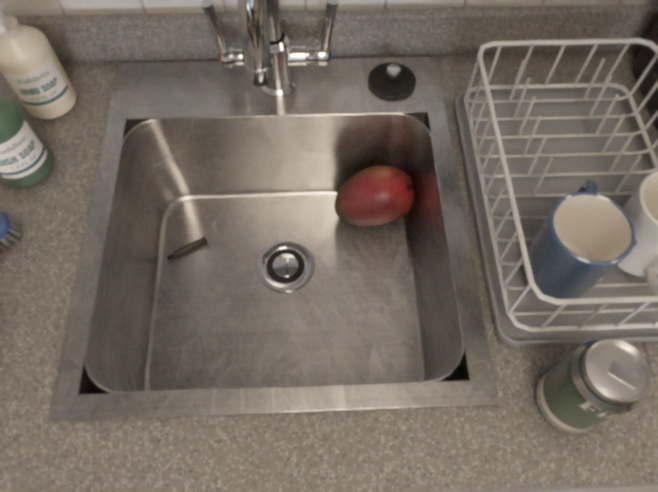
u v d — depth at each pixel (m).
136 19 0.756
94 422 0.573
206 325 0.799
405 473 0.553
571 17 0.776
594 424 0.521
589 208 0.583
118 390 0.642
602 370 0.483
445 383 0.593
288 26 0.771
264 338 0.790
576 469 0.556
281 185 0.892
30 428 0.570
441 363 0.691
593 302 0.527
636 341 0.612
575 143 0.745
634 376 0.479
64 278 0.650
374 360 0.777
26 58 0.675
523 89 0.698
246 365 0.772
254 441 0.566
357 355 0.780
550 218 0.552
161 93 0.782
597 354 0.490
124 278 0.719
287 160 0.842
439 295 0.706
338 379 0.764
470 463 0.558
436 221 0.721
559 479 0.551
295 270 0.838
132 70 0.802
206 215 0.886
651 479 0.552
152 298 0.812
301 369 0.770
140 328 0.762
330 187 0.901
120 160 0.730
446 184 0.714
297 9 0.782
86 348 0.607
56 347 0.611
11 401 0.583
